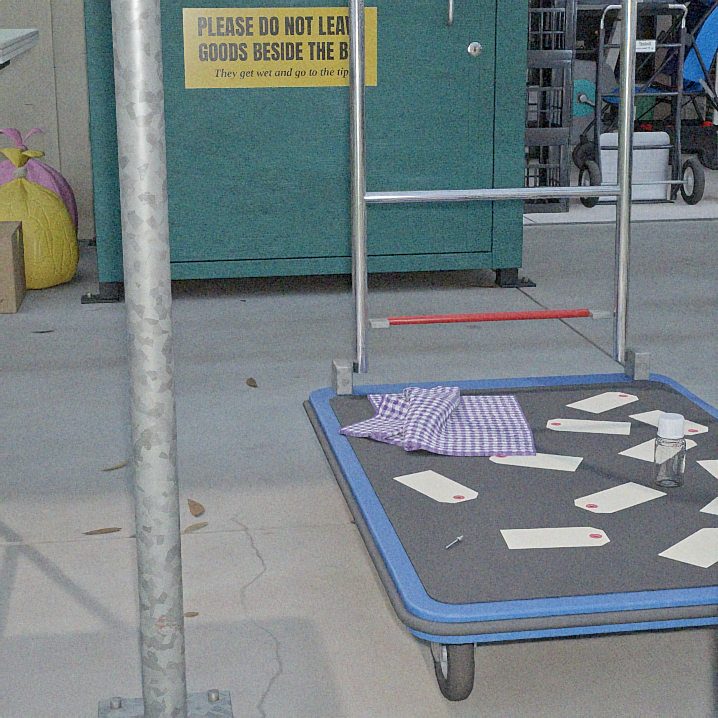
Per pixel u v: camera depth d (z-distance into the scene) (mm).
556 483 1862
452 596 1513
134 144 1398
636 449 1997
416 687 1682
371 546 1681
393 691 1673
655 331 3454
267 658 1758
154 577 1511
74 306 3770
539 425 2113
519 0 3764
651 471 1907
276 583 1983
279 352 3270
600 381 2364
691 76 6146
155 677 1540
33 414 2794
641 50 5373
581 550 1637
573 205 5531
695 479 1874
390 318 2324
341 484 1900
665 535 1681
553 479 1877
